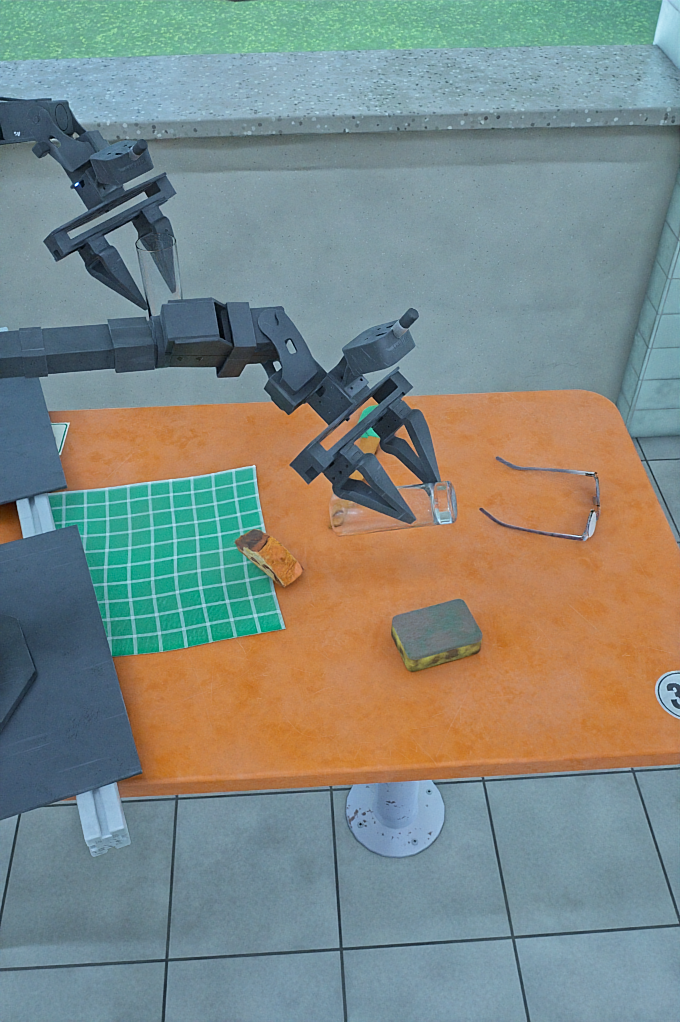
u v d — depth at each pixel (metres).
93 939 1.590
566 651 1.107
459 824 1.739
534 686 1.072
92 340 0.784
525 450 1.364
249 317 0.811
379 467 0.804
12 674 1.019
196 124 1.865
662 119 1.916
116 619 1.142
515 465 1.332
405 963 1.562
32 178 2.004
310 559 1.213
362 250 2.180
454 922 1.610
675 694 1.062
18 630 1.062
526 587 1.178
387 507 0.825
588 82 1.994
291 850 1.704
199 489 1.305
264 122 1.871
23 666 1.026
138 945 1.583
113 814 0.918
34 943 1.585
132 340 0.785
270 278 2.218
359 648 1.111
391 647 1.112
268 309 0.819
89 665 1.038
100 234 0.959
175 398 2.456
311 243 2.159
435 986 1.535
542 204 2.124
